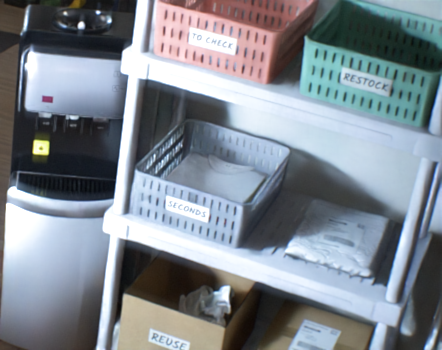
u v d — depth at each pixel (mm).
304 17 2496
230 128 2908
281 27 2678
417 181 2294
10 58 4884
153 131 3002
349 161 2789
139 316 2774
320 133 2796
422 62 2548
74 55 2686
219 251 2561
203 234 2593
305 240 2565
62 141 2867
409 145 2254
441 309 2524
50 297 2921
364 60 2248
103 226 2686
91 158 2889
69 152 2882
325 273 2509
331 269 2527
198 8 2702
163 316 2740
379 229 2643
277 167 2889
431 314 2842
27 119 2839
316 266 2540
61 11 2864
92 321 2980
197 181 2714
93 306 2956
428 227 2685
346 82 2284
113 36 2750
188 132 2907
